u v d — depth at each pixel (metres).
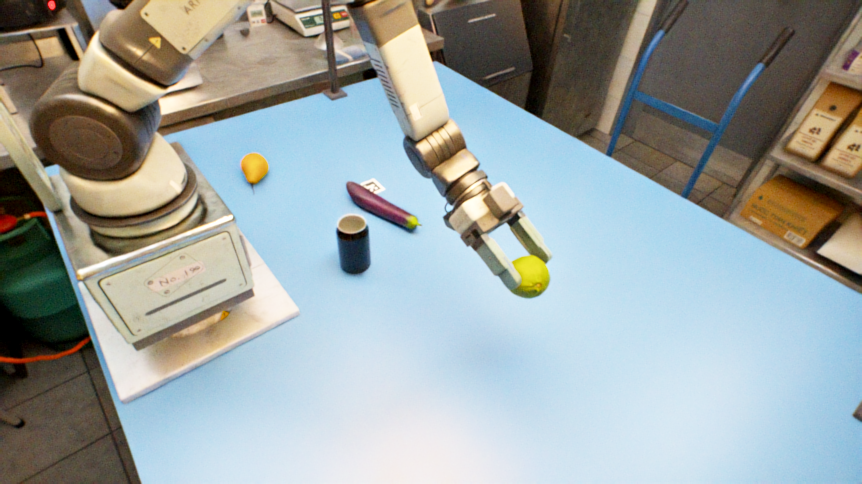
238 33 1.920
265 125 1.376
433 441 0.728
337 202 1.137
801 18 2.263
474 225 0.630
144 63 0.528
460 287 0.958
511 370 0.825
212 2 0.502
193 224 0.679
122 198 0.613
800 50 2.315
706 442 0.749
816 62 2.289
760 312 0.949
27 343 1.852
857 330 0.928
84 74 0.528
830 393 0.824
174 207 0.656
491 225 0.633
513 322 0.900
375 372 0.809
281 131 1.357
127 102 0.555
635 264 1.031
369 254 0.954
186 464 0.688
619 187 1.236
